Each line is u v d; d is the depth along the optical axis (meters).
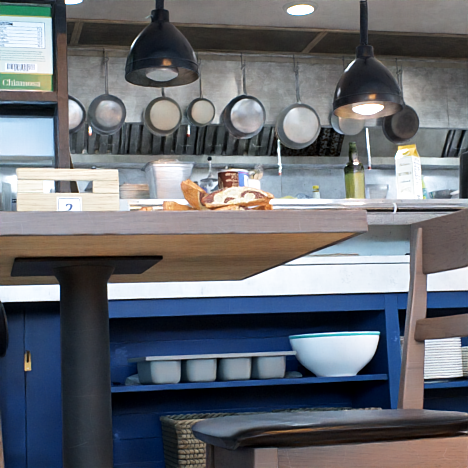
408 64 6.152
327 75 6.023
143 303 3.480
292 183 7.218
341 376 3.638
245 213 1.364
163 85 3.952
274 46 5.845
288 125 5.812
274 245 1.516
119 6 5.139
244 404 3.966
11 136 4.068
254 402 3.977
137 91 5.730
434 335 1.886
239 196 1.487
